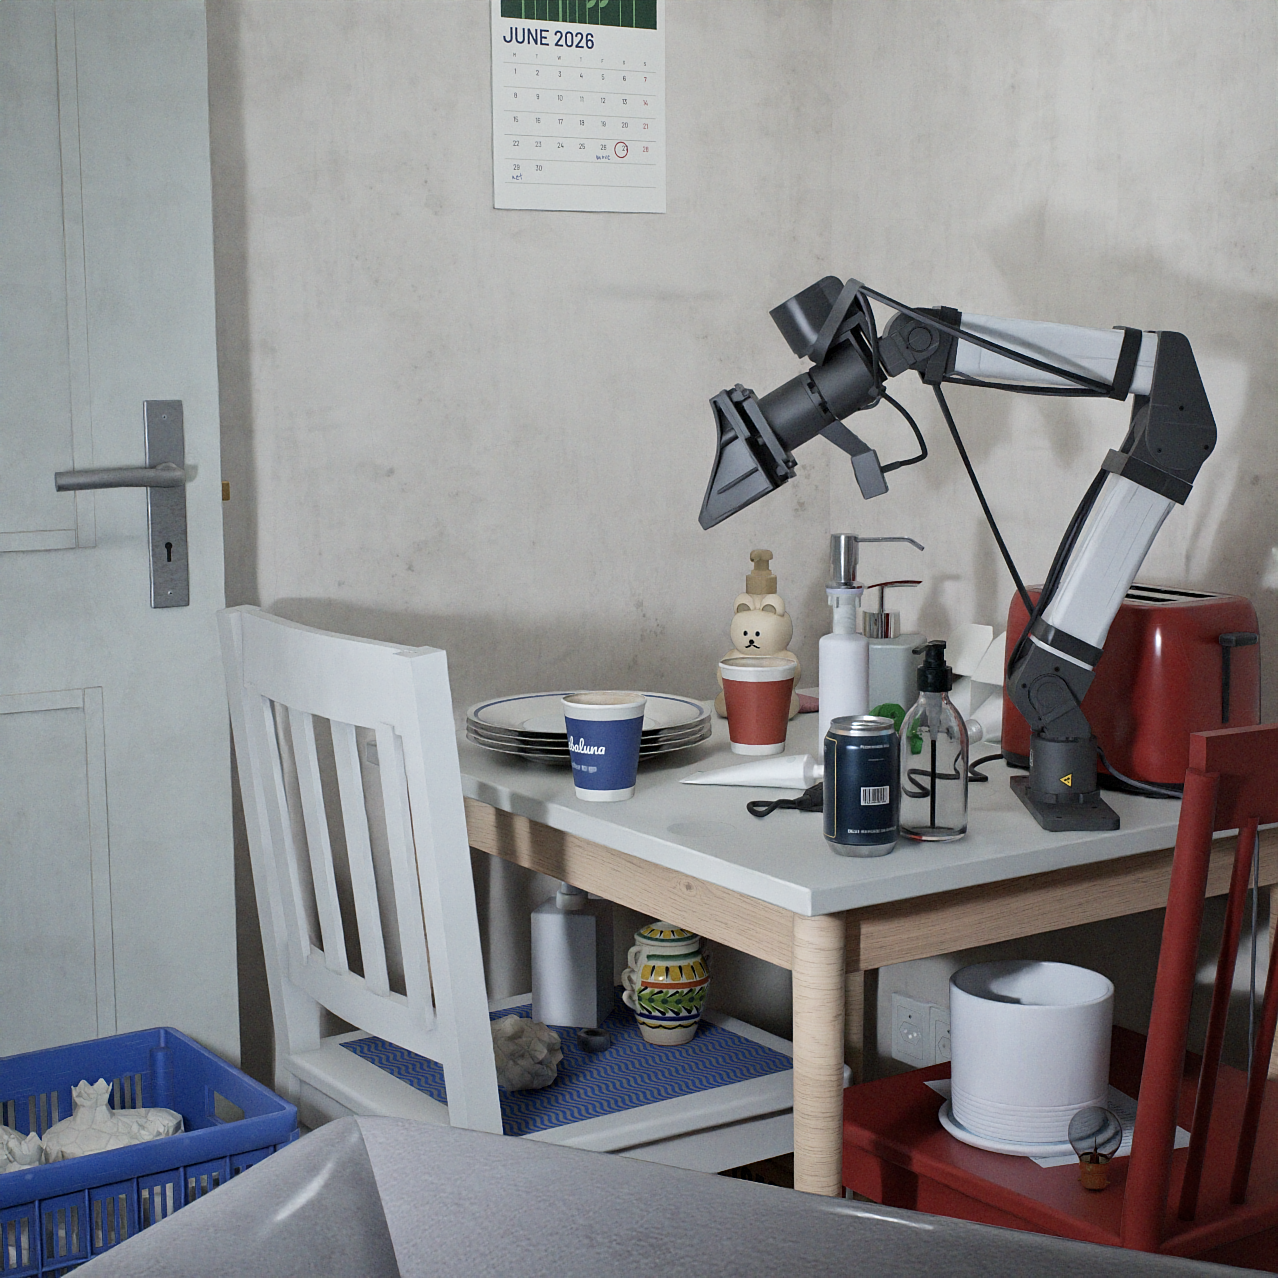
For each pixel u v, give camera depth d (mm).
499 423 2591
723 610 2801
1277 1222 1865
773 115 2759
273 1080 2522
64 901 2226
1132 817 2041
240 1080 2034
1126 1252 1121
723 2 2699
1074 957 2566
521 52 2548
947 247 2649
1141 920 2472
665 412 2719
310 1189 1235
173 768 2265
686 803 2116
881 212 2745
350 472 2491
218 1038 2323
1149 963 2467
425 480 2545
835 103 2802
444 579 2573
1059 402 2513
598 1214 1205
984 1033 1980
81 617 2201
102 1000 2254
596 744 2109
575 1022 2342
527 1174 1245
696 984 2263
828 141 2811
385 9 2452
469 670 2605
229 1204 1198
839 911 1810
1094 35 2422
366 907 2048
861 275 2787
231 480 2413
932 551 2717
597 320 2650
